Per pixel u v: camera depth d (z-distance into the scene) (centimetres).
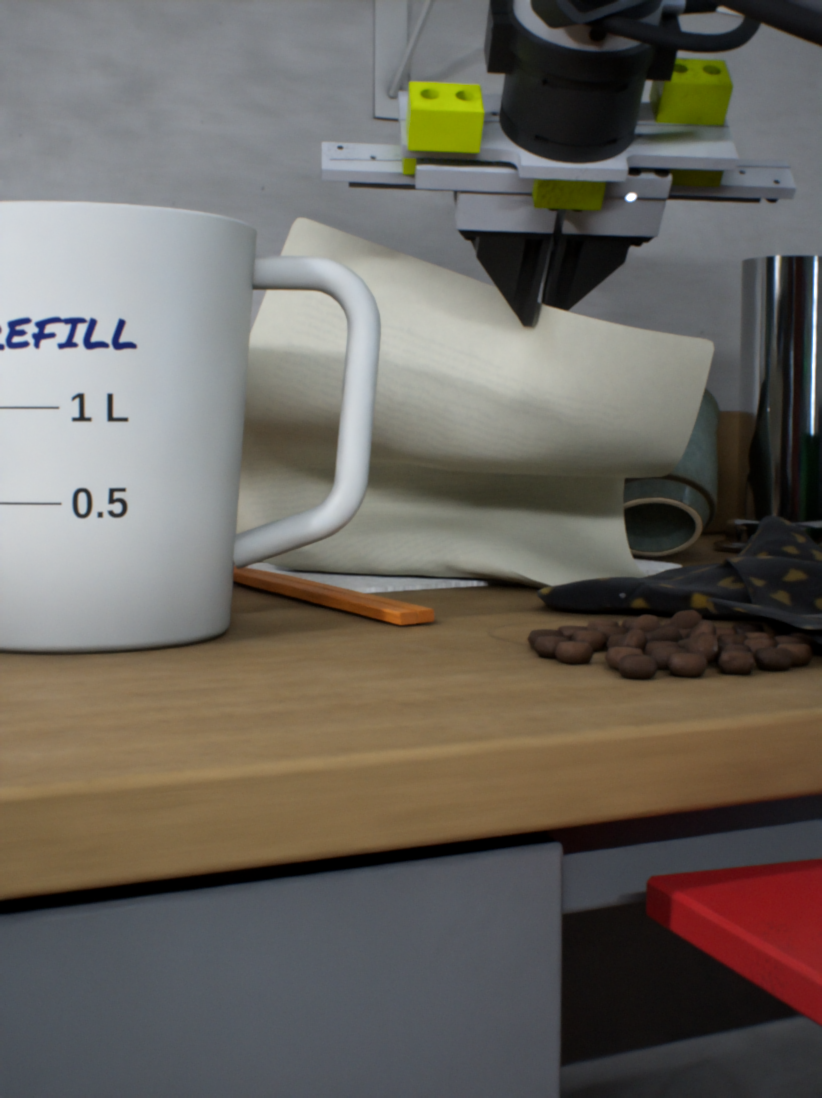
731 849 46.0
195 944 36.9
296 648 54.5
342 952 38.6
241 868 35.9
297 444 76.1
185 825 35.1
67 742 38.2
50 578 52.2
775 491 95.5
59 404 51.3
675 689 46.2
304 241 72.6
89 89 93.3
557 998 41.5
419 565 75.6
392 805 37.3
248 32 97.4
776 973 36.4
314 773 36.4
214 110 96.8
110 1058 36.2
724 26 113.1
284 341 72.3
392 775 37.3
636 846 44.5
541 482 81.8
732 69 113.7
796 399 94.8
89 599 52.5
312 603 68.3
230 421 55.7
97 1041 36.0
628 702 44.0
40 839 33.7
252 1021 37.7
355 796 36.9
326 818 36.6
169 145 95.7
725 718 41.8
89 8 93.0
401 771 37.4
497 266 68.3
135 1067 36.5
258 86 97.9
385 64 101.2
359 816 37.0
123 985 36.2
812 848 47.4
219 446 55.1
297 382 72.5
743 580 61.9
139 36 94.4
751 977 37.5
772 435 95.3
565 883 43.5
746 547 72.1
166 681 47.4
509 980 40.8
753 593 60.5
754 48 114.4
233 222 54.3
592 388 70.9
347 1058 38.9
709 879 42.3
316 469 79.3
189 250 52.6
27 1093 35.4
